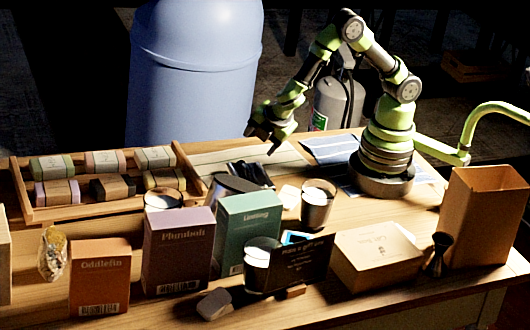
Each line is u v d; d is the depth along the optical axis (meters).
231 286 1.560
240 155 2.004
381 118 1.925
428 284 1.693
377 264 1.612
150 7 2.839
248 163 1.929
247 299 1.536
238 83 2.782
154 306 1.467
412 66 5.009
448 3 5.163
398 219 1.895
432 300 1.673
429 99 4.604
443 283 1.707
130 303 1.462
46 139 3.408
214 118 2.778
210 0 2.606
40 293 1.438
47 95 3.757
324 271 1.607
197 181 1.795
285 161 2.023
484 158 4.081
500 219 1.741
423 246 1.816
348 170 1.998
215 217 1.666
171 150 1.877
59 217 1.611
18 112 3.559
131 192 1.716
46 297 1.432
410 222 1.894
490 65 4.519
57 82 3.891
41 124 3.507
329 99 3.010
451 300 1.756
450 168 3.918
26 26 4.394
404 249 1.678
